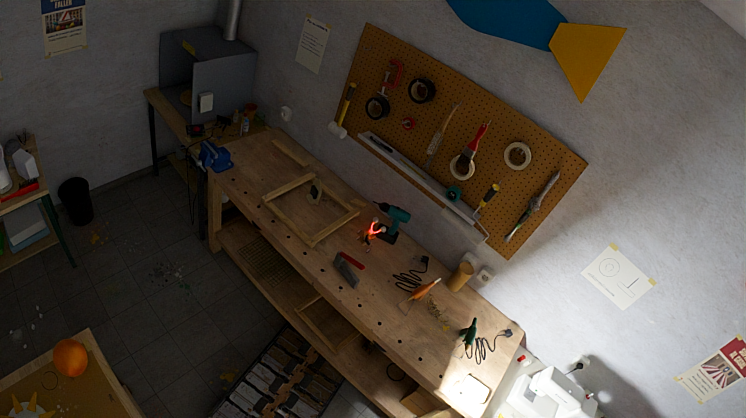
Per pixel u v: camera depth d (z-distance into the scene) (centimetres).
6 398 70.3
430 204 178.9
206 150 172.8
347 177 208.7
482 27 123.4
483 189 154.4
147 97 217.5
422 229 188.5
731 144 80.9
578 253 137.4
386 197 195.7
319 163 215.7
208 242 250.1
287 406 173.0
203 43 200.9
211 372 183.7
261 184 186.4
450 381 137.3
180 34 202.7
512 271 162.6
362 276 164.8
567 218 135.7
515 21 114.5
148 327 186.7
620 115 107.0
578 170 123.7
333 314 216.9
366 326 146.3
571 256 140.1
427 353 144.7
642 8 86.2
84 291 181.8
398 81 157.8
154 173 273.9
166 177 279.3
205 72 190.2
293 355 199.2
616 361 139.5
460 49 137.2
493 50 128.8
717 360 101.4
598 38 97.4
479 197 157.2
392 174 186.8
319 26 177.1
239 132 220.5
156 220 245.3
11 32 113.1
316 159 217.6
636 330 128.4
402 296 163.6
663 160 101.4
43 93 154.3
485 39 128.8
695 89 84.4
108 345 166.5
